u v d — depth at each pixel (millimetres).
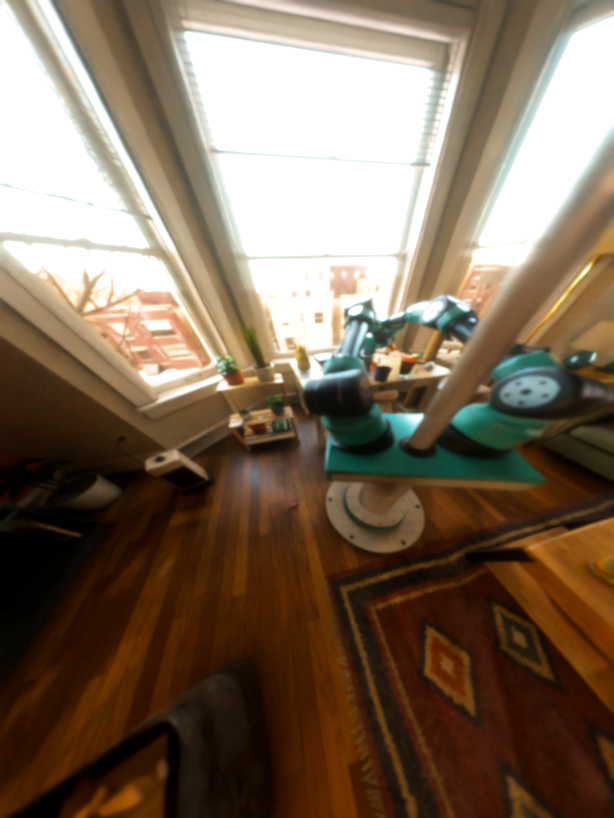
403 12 684
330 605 720
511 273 195
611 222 148
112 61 606
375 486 673
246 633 670
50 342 729
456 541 879
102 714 549
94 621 713
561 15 688
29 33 559
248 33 707
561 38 764
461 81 813
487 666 586
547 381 322
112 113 643
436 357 1439
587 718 509
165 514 1064
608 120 126
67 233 721
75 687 591
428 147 950
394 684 566
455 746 486
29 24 555
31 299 652
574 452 1094
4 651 612
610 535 563
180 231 896
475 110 884
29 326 679
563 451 1138
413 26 717
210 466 1358
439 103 899
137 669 615
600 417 1040
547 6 688
